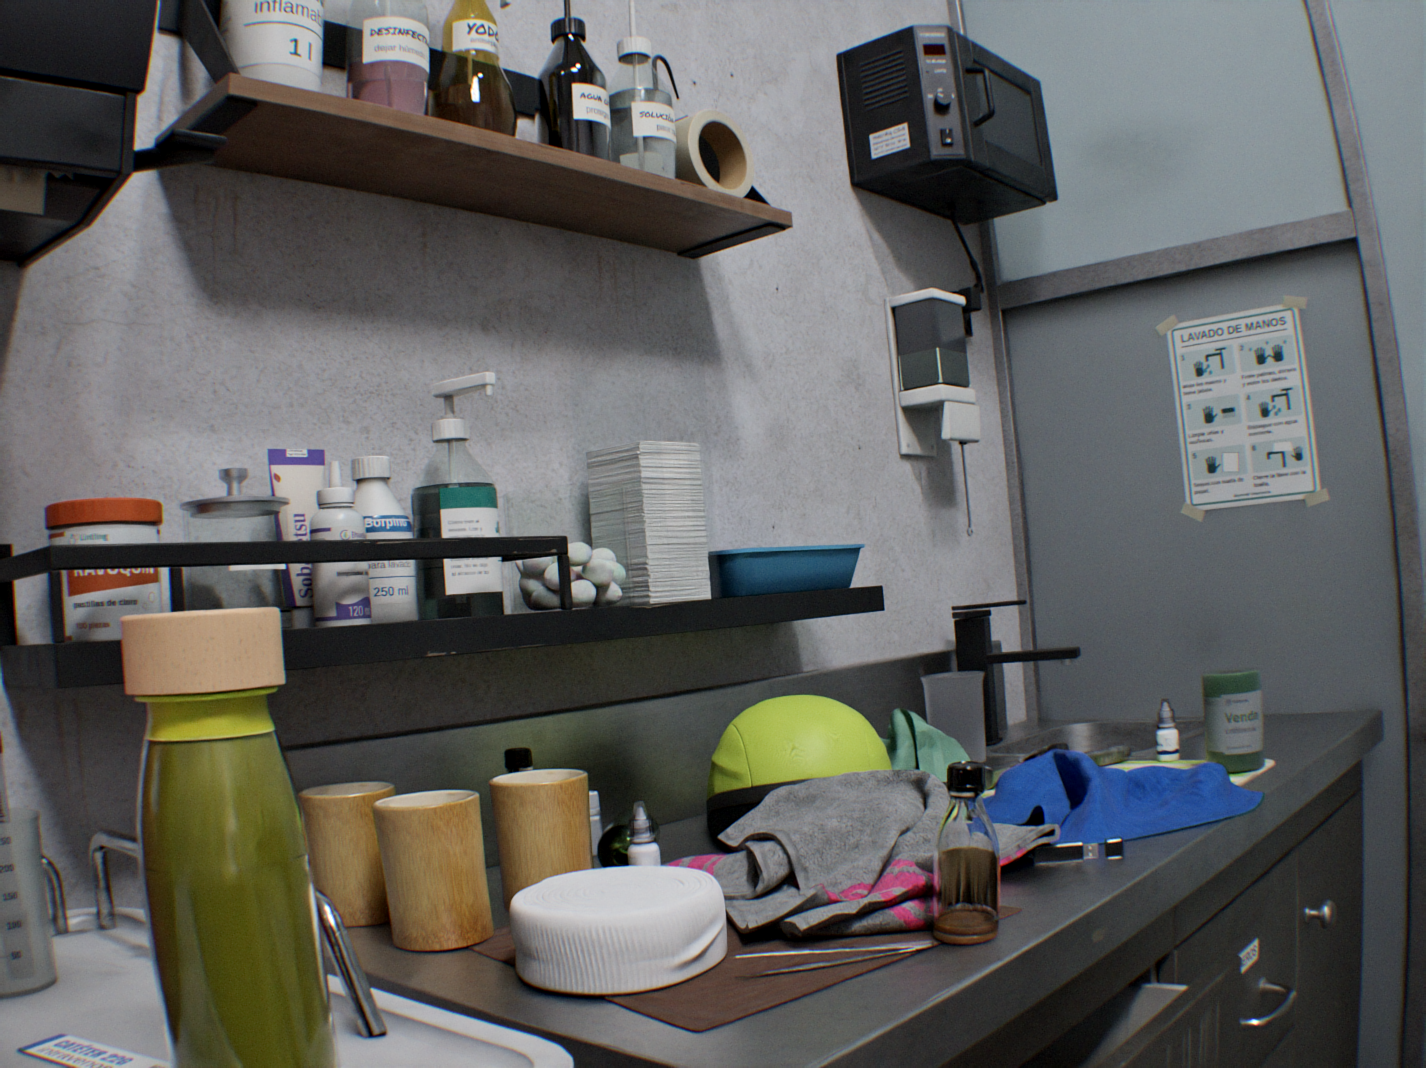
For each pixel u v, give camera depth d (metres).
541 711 1.149
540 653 1.155
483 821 1.056
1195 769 1.051
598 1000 0.666
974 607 1.607
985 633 1.600
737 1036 0.592
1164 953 0.923
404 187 1.049
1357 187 1.479
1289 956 1.188
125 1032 0.508
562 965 0.673
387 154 0.965
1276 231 1.560
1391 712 1.478
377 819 0.798
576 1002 0.664
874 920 0.752
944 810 0.868
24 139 0.610
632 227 1.238
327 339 1.012
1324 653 1.544
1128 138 1.720
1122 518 1.746
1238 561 1.628
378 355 1.050
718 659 1.338
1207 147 1.638
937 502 1.701
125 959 0.636
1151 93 1.691
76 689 0.818
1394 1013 1.450
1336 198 1.515
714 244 1.314
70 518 0.741
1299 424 1.564
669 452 1.160
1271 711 1.594
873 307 1.631
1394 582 1.478
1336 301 1.524
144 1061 0.467
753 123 1.478
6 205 0.622
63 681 0.684
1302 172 1.545
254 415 0.954
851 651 1.519
